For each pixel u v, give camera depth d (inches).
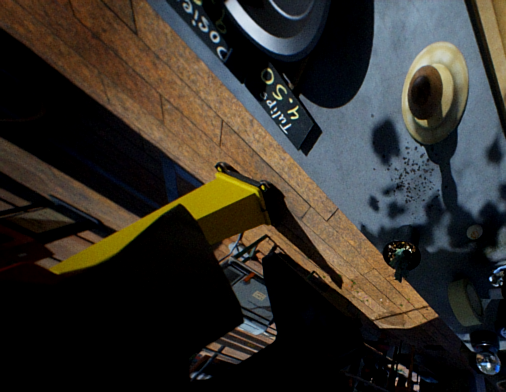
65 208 80.18
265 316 57.36
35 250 73.03
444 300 18.97
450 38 6.49
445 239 13.11
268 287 4.24
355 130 9.26
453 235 12.71
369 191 11.61
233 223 43.94
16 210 77.42
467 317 13.20
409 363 114.81
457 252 13.77
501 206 10.50
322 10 5.75
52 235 77.25
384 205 12.13
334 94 8.37
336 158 10.51
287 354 2.46
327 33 7.04
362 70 7.58
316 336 3.94
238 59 7.87
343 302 86.28
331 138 9.78
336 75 7.87
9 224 69.71
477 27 6.20
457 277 15.87
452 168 9.59
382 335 111.90
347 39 7.04
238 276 55.08
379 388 91.86
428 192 10.82
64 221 78.98
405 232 11.90
